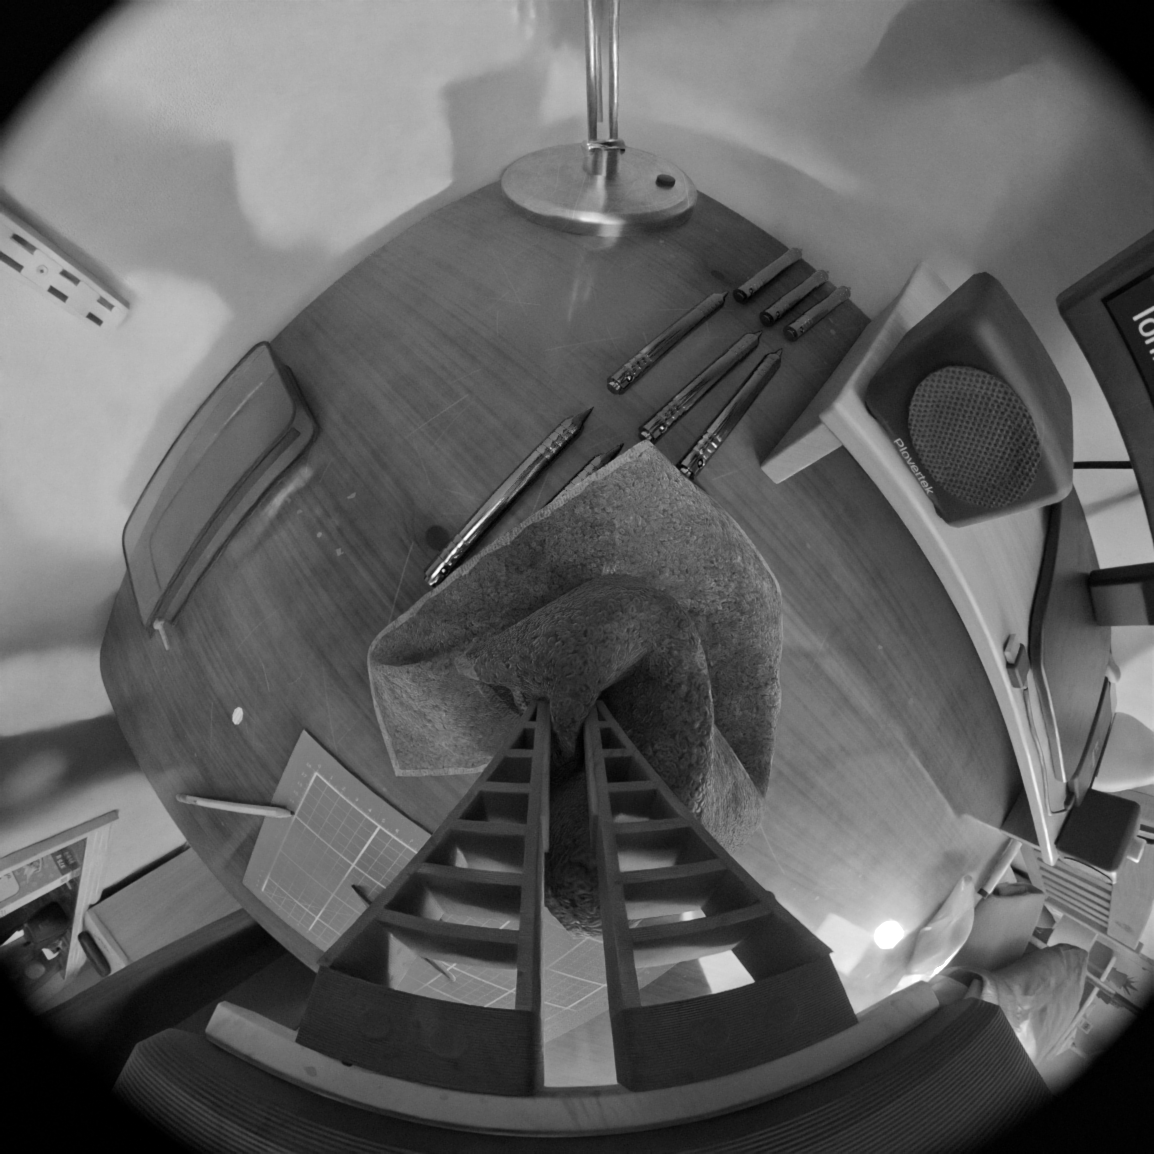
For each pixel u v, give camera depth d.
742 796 0.109
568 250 0.228
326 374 0.208
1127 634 0.118
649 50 0.137
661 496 0.181
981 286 0.059
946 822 0.184
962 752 0.193
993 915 0.204
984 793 0.188
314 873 0.160
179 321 0.142
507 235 0.228
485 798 0.065
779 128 0.161
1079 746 0.095
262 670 0.181
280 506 0.195
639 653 0.099
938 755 0.193
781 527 0.207
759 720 0.173
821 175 0.180
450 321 0.215
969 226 0.113
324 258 0.222
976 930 0.209
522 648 0.097
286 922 0.146
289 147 0.106
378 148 0.161
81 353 0.075
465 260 0.223
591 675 0.087
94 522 0.147
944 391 0.080
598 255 0.228
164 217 0.073
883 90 0.072
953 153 0.076
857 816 0.185
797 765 0.190
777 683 0.178
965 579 0.116
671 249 0.233
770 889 0.177
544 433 0.208
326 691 0.183
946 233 0.135
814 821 0.185
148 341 0.125
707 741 0.084
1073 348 0.095
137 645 0.171
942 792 0.188
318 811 0.169
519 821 0.067
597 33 0.131
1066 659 0.102
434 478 0.202
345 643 0.188
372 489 0.199
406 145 0.175
